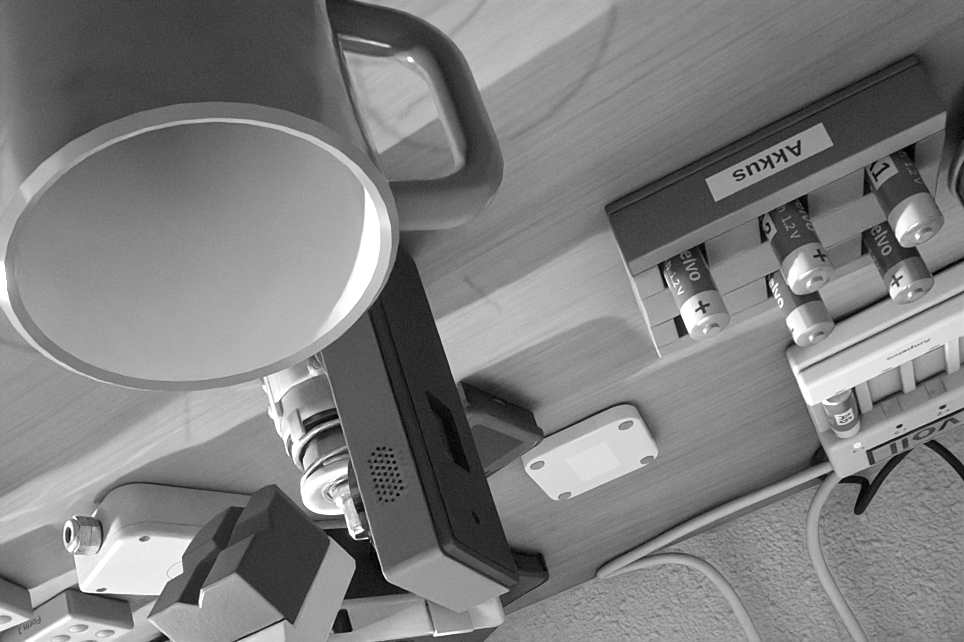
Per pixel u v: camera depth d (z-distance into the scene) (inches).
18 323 7.88
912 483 25.44
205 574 4.85
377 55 9.49
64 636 21.03
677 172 13.81
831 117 13.15
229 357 9.36
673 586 27.61
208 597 4.65
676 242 13.64
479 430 17.65
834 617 25.66
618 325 17.00
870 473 25.92
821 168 13.06
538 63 11.56
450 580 11.62
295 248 9.43
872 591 25.38
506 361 17.12
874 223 14.42
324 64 7.39
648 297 14.69
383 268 8.43
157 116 6.50
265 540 4.66
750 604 26.63
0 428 15.17
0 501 17.00
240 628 4.76
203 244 9.76
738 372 19.60
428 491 11.08
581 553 26.42
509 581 12.26
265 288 9.51
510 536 24.14
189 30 6.75
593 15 11.15
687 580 27.47
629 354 17.95
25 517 17.67
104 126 6.49
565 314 16.30
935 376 20.45
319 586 4.84
